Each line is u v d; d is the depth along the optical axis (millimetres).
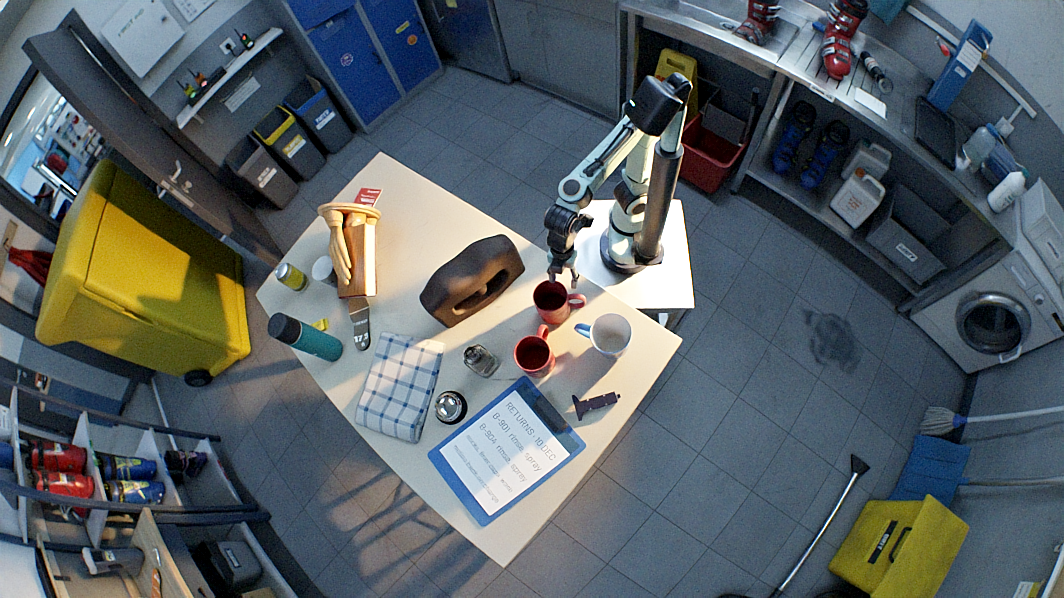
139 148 900
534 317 967
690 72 1576
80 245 781
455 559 1379
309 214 2202
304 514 1496
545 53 1931
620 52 1610
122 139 764
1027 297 741
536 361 920
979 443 948
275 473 1589
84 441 717
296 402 1729
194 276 1595
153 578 634
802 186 1583
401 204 1161
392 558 1394
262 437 1672
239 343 1790
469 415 893
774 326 1594
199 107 1420
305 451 1624
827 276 1642
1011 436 744
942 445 1078
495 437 862
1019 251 703
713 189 1791
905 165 1390
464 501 812
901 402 1344
